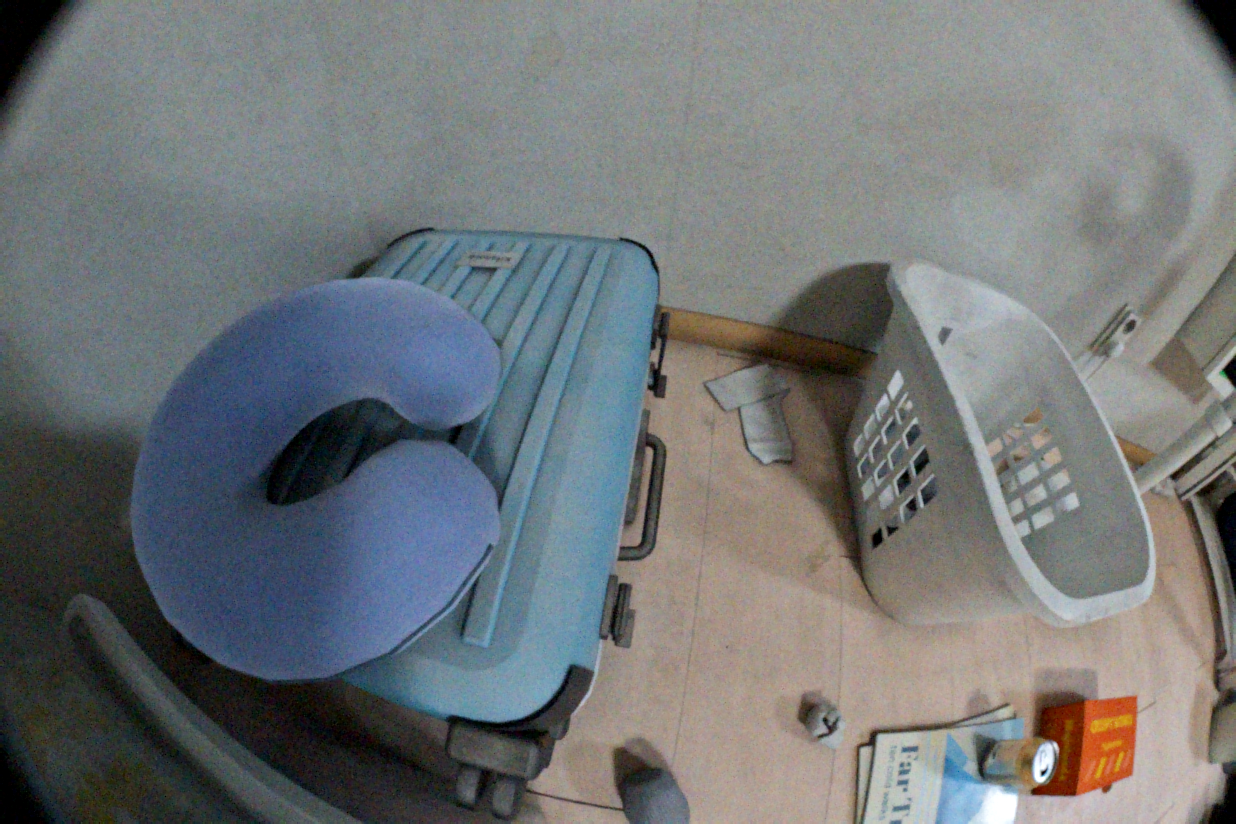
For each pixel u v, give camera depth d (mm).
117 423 204
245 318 195
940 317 448
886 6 217
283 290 426
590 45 325
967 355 478
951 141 312
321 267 488
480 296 353
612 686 369
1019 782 204
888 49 257
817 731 318
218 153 245
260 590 112
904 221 419
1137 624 343
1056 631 374
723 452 545
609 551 259
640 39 314
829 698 360
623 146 428
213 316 319
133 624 203
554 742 310
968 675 358
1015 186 317
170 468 129
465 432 267
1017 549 191
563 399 295
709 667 385
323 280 501
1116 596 160
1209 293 208
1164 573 393
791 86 327
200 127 204
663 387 511
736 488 514
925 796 265
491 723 177
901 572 355
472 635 192
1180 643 278
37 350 96
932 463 317
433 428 237
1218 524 444
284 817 94
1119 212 252
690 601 428
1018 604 212
